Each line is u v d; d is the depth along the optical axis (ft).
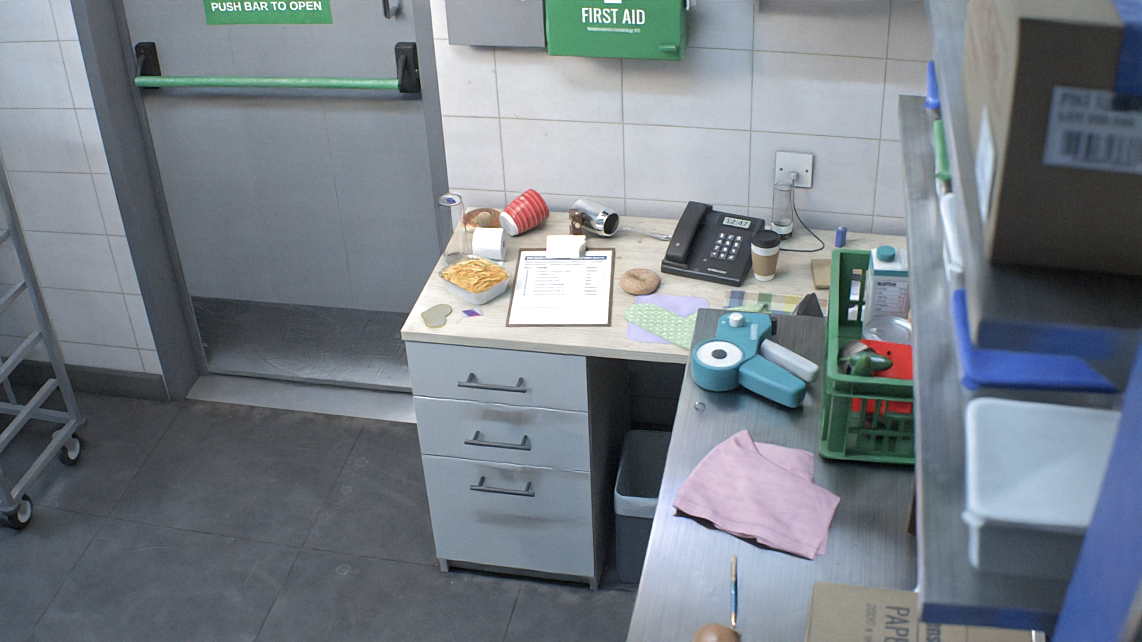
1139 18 2.819
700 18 8.822
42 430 11.958
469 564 10.128
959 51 4.503
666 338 8.426
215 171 11.109
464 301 8.961
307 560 10.319
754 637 5.601
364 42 10.041
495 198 10.087
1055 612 3.573
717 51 8.942
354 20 9.942
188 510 10.896
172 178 11.259
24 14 10.000
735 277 8.905
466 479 9.398
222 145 10.928
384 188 10.827
